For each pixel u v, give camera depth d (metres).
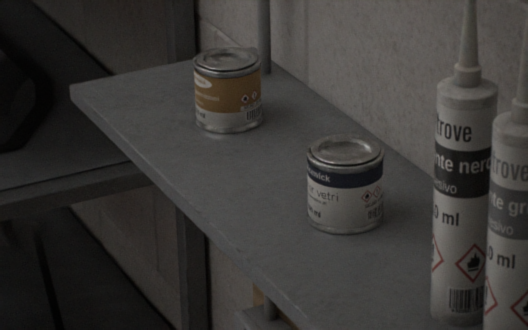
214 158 1.656
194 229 2.208
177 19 2.062
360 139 1.519
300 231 1.510
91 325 2.451
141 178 2.135
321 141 1.516
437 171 1.301
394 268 1.443
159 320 2.460
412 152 1.642
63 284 2.565
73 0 2.542
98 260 2.633
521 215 1.221
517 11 1.409
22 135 2.225
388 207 1.549
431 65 1.567
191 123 1.736
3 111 2.310
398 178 1.605
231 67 1.685
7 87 2.390
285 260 1.461
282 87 1.819
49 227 2.740
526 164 1.201
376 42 1.659
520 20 1.408
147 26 2.263
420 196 1.569
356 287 1.414
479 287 1.338
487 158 1.285
